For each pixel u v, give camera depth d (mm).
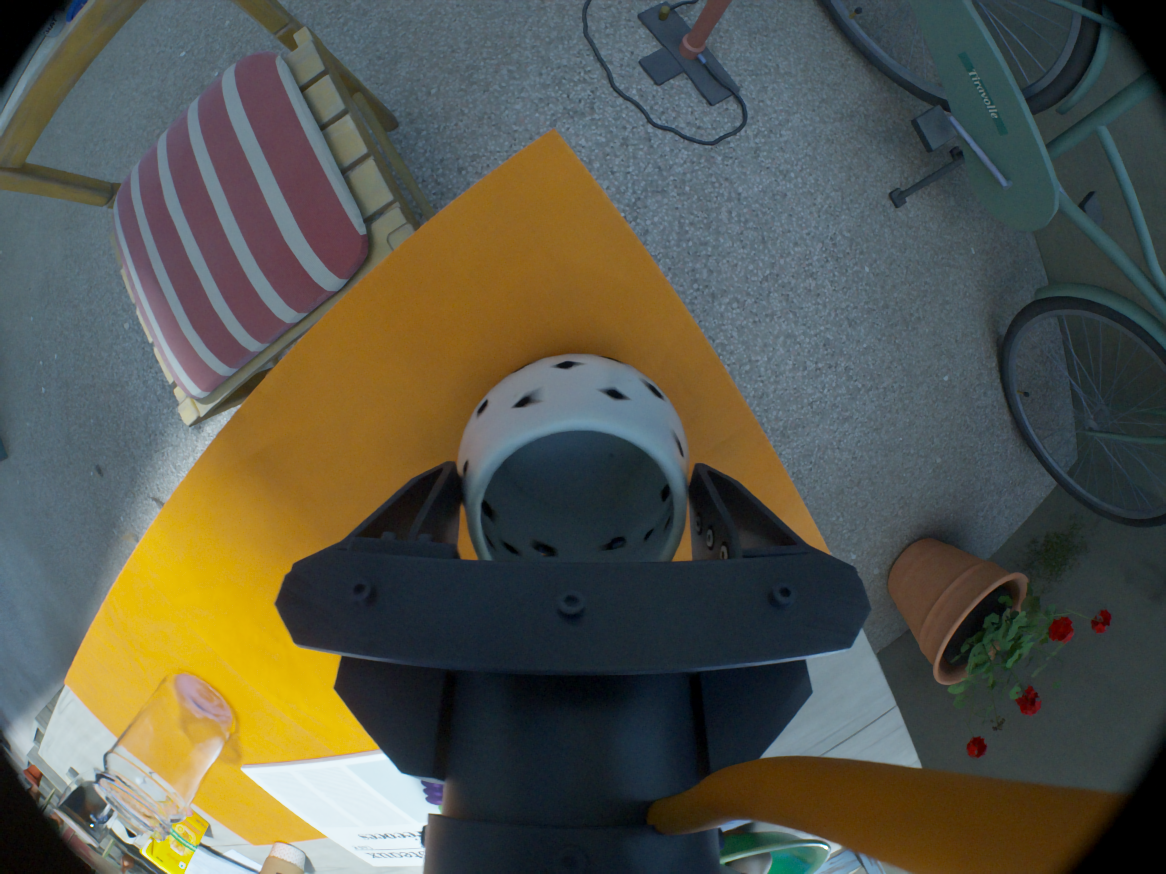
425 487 141
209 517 218
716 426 218
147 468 964
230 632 242
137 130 713
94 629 244
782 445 1029
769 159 854
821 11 746
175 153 357
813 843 268
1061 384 1039
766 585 78
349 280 461
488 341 202
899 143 842
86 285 808
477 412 159
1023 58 564
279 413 205
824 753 309
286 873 297
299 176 390
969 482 1101
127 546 1028
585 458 212
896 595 1092
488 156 833
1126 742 413
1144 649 528
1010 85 443
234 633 242
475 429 151
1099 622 567
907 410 1026
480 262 192
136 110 694
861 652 272
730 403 215
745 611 75
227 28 672
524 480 213
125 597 234
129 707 273
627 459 213
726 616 74
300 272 417
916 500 1101
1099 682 597
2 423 875
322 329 196
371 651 68
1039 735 646
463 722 82
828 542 1114
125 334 861
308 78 390
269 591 233
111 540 1020
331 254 418
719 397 214
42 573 1053
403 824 300
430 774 77
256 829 331
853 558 1134
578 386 143
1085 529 937
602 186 861
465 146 823
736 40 775
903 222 896
